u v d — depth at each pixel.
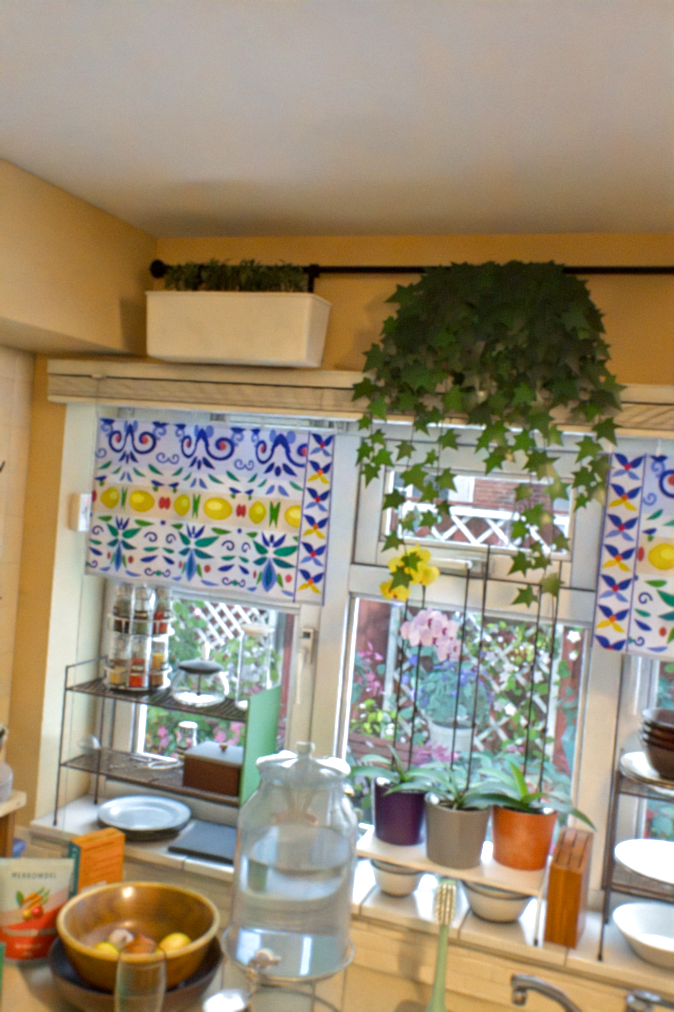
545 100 1.142
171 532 2.021
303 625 2.117
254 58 1.093
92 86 1.216
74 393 1.992
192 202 1.713
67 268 1.730
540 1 0.914
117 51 1.105
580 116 1.181
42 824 2.080
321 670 2.087
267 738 2.015
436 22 0.972
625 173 1.372
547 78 1.081
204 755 1.978
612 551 1.703
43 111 1.320
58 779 2.074
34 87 1.236
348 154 1.390
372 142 1.333
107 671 2.217
